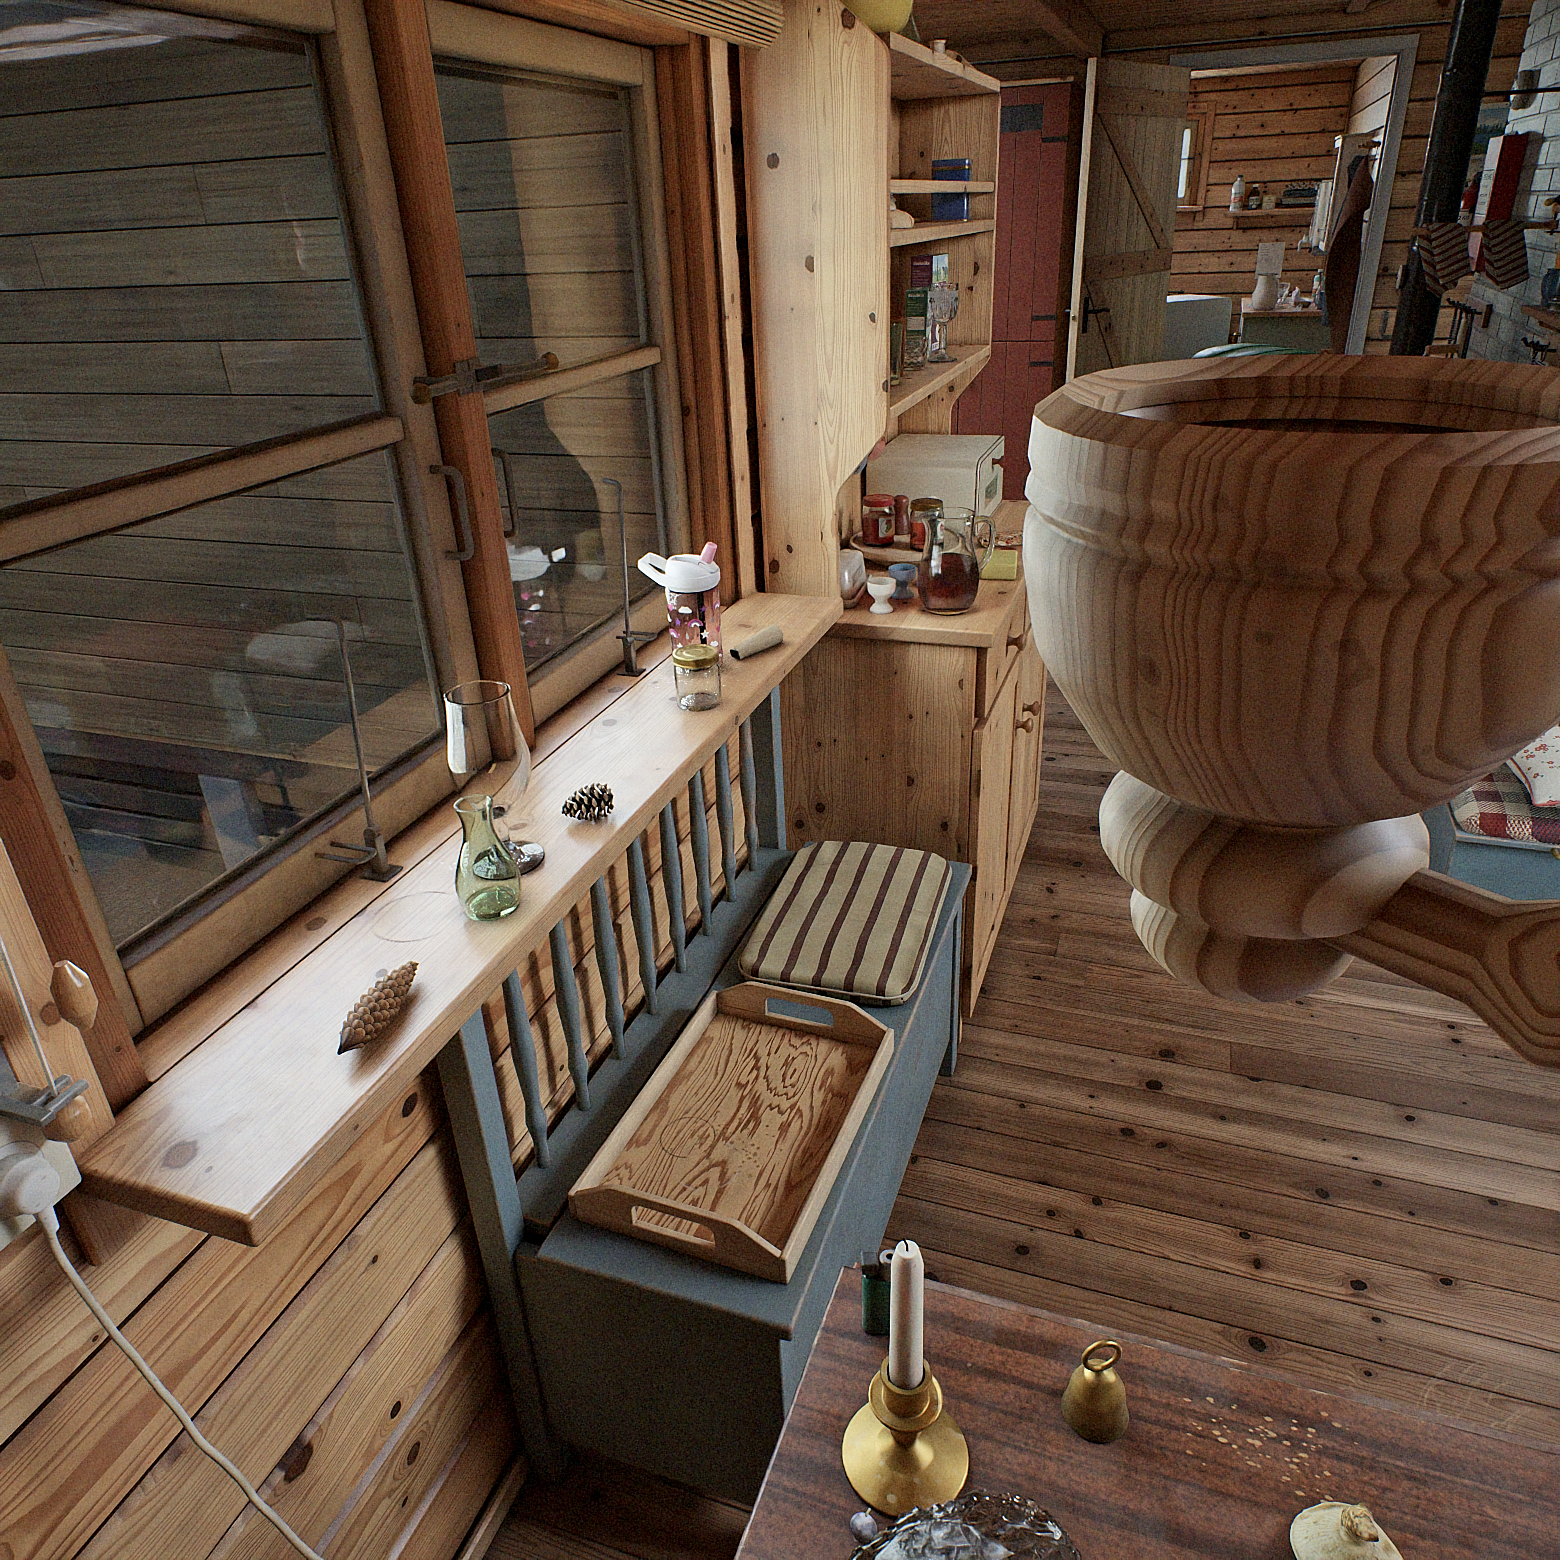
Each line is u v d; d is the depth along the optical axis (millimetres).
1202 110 7657
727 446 1766
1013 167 5074
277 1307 1018
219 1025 913
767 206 1659
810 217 1645
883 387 1716
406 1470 1245
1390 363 193
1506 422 179
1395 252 5198
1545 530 134
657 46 1487
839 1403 783
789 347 1738
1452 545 134
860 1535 693
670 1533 1423
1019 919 2602
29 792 738
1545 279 2894
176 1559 937
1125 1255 1765
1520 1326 1627
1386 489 132
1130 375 194
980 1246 1793
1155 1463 737
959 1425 766
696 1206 1306
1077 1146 1973
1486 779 2279
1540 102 3703
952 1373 800
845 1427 768
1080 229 4849
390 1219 1162
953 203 2252
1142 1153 1952
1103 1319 1667
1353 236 5435
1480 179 4157
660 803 1260
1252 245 7908
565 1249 1268
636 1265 1245
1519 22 4711
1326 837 178
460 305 1130
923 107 2299
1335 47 4938
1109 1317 1669
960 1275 1746
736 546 1822
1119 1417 749
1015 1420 767
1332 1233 1786
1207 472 141
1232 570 144
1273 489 137
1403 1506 706
